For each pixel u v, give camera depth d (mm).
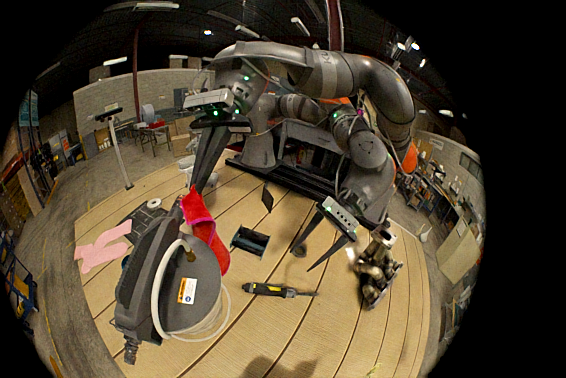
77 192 2092
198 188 246
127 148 4113
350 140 279
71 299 677
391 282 296
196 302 189
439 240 1294
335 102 361
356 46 2449
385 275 363
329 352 245
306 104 521
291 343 284
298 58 174
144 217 598
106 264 405
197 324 176
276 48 168
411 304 259
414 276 349
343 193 286
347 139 287
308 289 401
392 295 325
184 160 489
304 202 726
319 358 238
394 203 2202
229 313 345
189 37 4504
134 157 3269
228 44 6255
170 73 4998
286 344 283
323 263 468
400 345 158
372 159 224
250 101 250
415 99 2745
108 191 2064
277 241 541
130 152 3677
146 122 3568
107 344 203
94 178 2522
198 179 243
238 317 343
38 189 1432
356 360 199
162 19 1832
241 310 359
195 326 177
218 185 806
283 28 3417
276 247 521
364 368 165
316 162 2088
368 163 233
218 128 244
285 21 2667
